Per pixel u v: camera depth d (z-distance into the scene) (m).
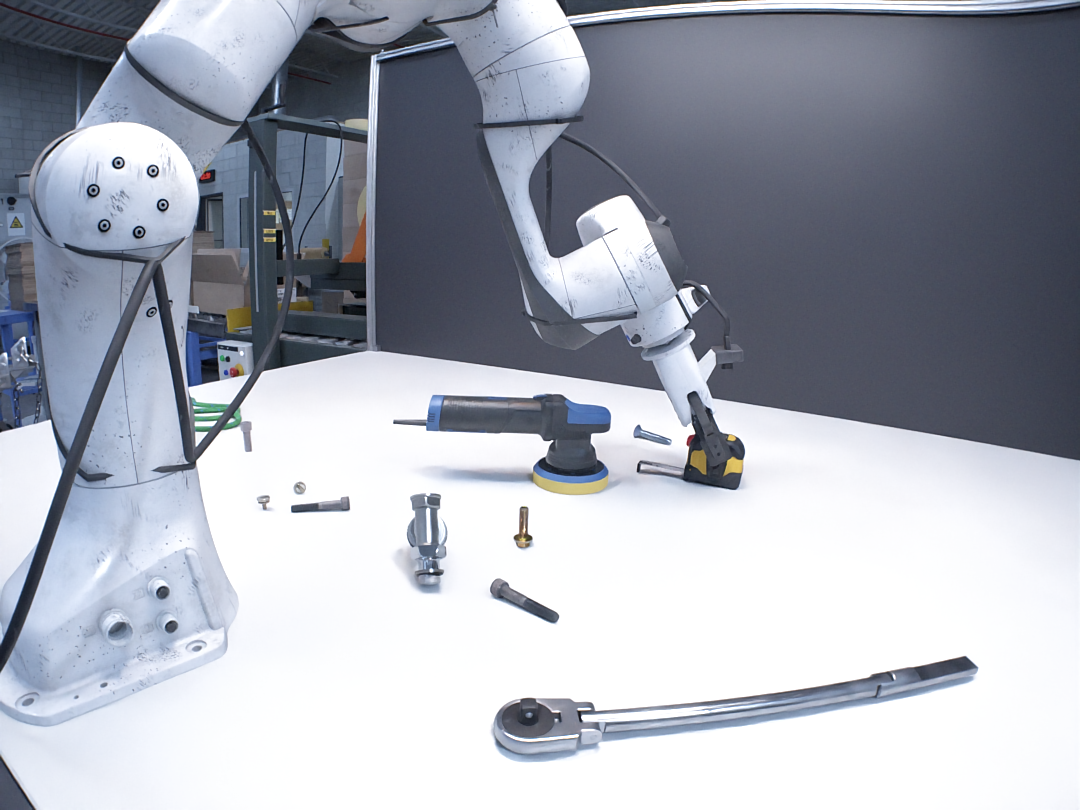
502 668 0.433
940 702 0.377
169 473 0.400
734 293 1.252
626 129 1.277
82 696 0.333
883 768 0.323
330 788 0.310
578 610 0.513
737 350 0.745
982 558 0.595
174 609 0.403
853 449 0.993
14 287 2.705
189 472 0.424
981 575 0.558
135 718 0.336
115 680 0.355
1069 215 0.882
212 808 0.280
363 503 0.712
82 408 0.348
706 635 0.479
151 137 0.289
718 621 0.499
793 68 1.074
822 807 0.300
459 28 0.490
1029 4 0.816
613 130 1.291
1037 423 0.994
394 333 1.731
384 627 0.475
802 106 1.087
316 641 0.448
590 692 0.410
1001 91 0.889
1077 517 0.697
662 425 1.097
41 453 0.799
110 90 0.348
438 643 0.459
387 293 1.711
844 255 1.123
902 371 1.116
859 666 0.429
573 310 0.625
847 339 1.158
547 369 1.514
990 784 0.297
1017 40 0.851
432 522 0.546
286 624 0.466
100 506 0.368
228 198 8.915
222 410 1.028
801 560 0.605
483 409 0.764
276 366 2.082
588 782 0.329
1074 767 0.302
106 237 0.279
